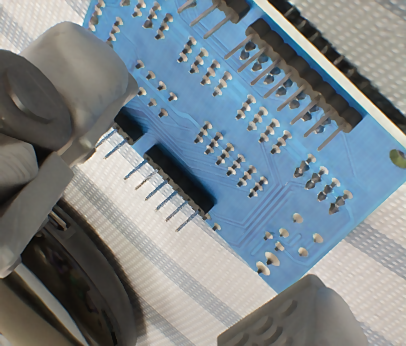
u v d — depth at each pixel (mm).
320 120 158
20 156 114
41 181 115
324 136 168
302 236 189
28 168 114
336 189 175
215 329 265
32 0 225
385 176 164
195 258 249
